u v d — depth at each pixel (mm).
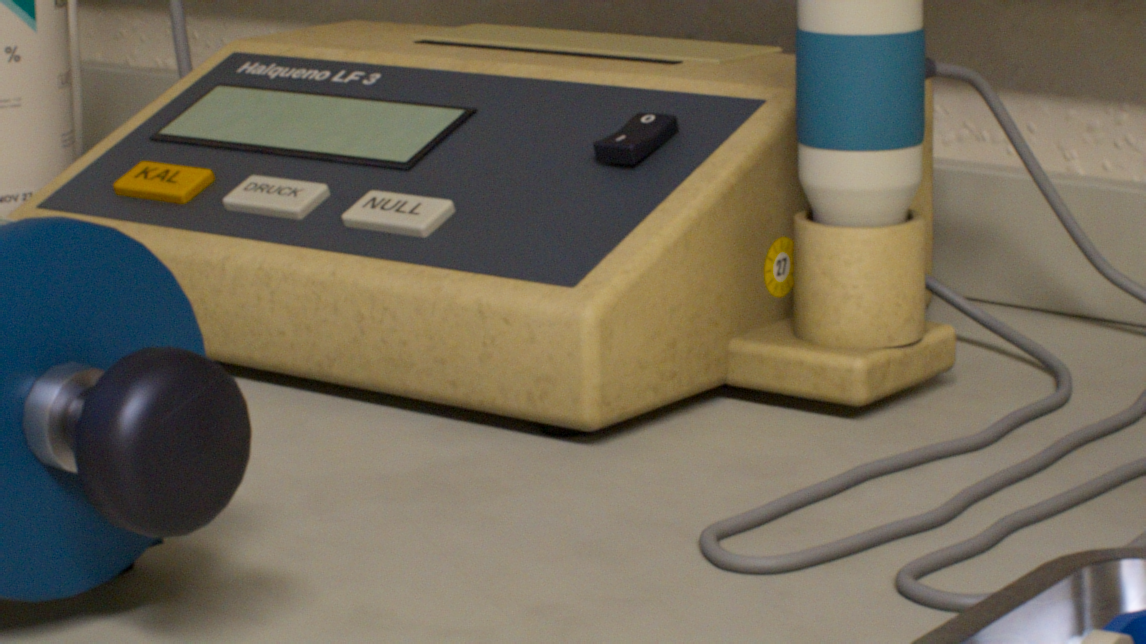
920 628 667
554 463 815
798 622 674
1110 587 645
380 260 870
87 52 1352
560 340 820
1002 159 1011
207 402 623
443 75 972
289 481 802
